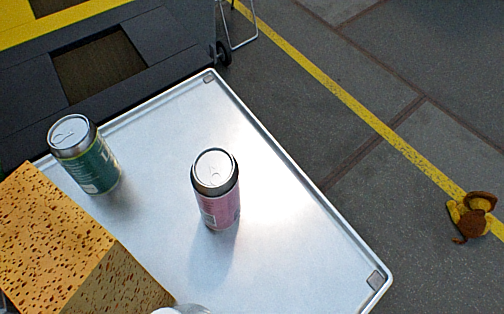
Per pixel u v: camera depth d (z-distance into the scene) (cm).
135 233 41.6
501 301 137.3
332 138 191.9
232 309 36.2
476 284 141.5
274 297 37.0
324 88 218.9
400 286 140.7
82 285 19.3
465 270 145.1
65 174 47.1
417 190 170.4
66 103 61.3
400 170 178.1
